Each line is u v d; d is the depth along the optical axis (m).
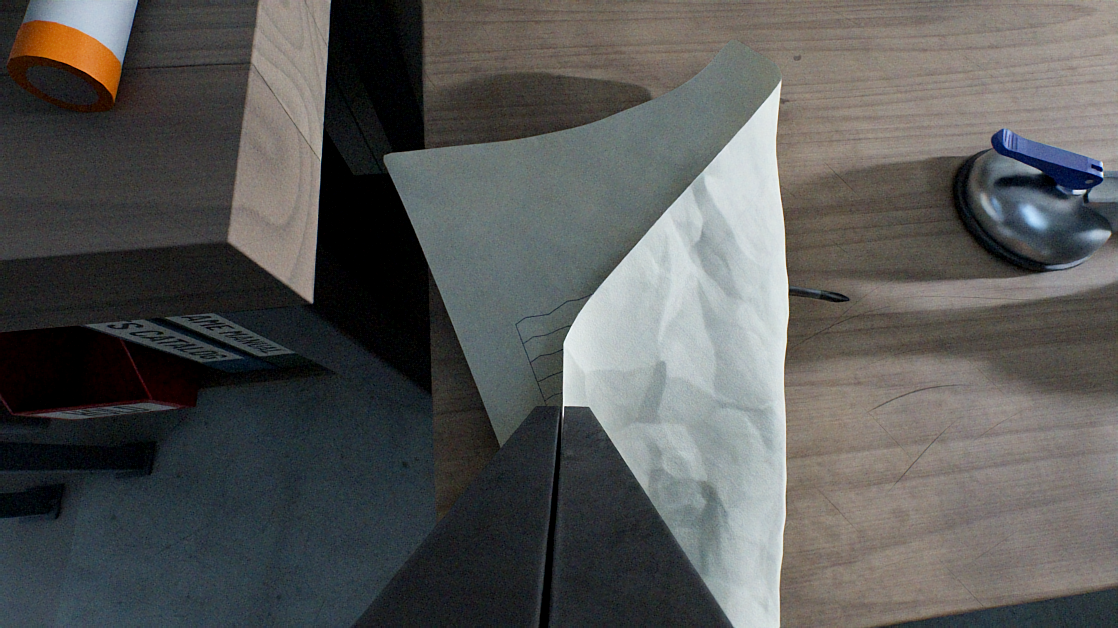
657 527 0.058
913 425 0.207
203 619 0.900
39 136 0.098
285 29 0.127
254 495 0.977
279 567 0.935
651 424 0.157
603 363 0.148
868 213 0.244
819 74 0.275
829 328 0.221
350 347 0.309
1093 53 0.292
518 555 0.052
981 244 0.240
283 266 0.113
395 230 0.648
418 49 0.619
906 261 0.235
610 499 0.066
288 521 0.964
